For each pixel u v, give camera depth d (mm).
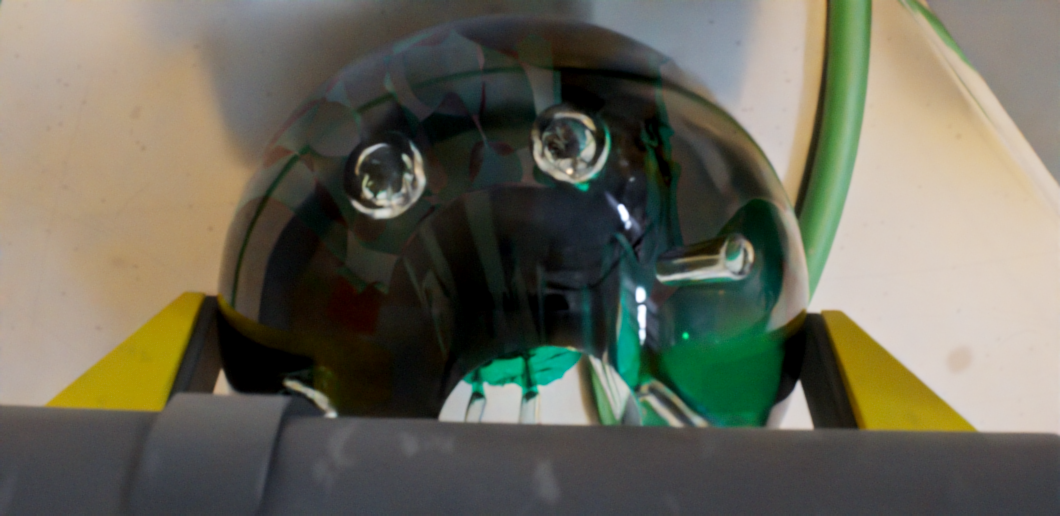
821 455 106
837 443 108
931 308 279
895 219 272
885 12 258
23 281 261
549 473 103
